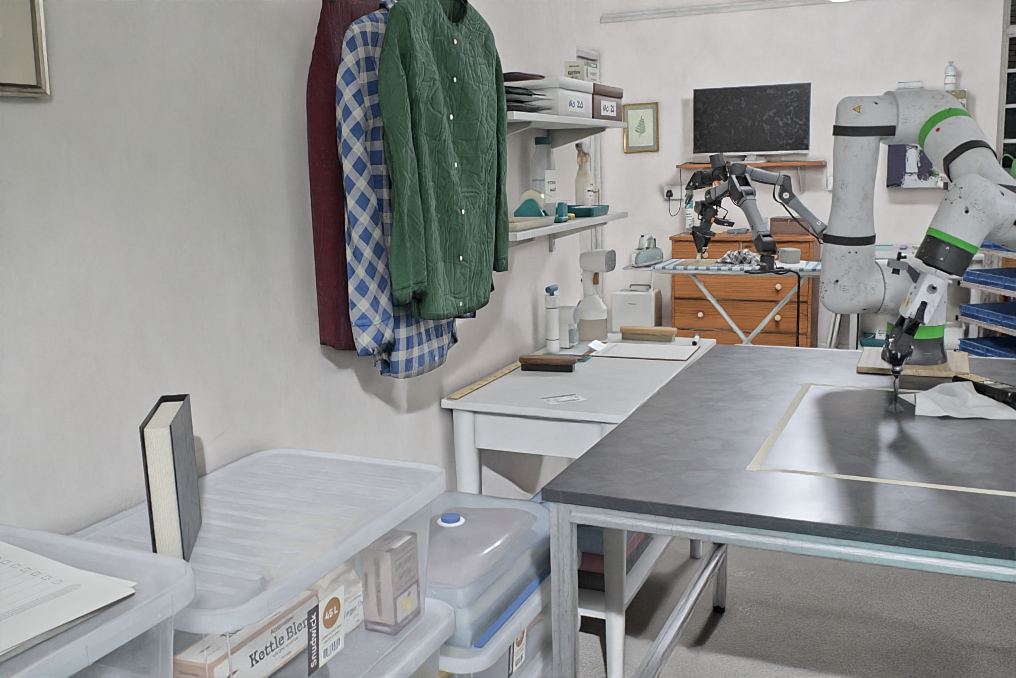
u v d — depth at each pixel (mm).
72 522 1374
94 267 1389
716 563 2658
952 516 1370
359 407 2068
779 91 5758
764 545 1418
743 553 3223
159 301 1512
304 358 1876
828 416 1919
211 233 1614
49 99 1302
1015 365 2318
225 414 1670
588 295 3124
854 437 1771
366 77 1738
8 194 1251
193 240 1575
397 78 1674
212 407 1638
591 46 6354
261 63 1711
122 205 1432
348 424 2032
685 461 1663
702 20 6027
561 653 1613
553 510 1560
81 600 970
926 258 1853
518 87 2405
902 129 2155
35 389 1305
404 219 1710
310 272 1880
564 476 1604
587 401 2340
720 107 5920
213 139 1607
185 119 1544
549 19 2960
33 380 1302
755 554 3212
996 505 1406
